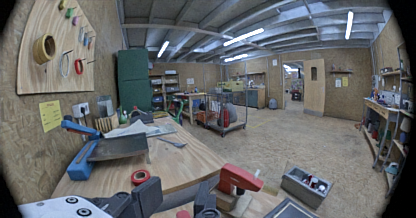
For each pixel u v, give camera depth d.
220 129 2.515
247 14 1.869
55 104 0.233
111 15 0.947
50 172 0.119
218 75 7.346
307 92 3.276
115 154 0.305
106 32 0.908
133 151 0.338
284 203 0.175
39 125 0.126
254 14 1.734
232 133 2.644
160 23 2.035
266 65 4.844
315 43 2.489
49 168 0.122
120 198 0.050
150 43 3.356
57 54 0.214
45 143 0.140
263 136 2.285
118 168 0.317
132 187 0.245
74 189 0.151
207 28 2.591
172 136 0.622
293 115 3.417
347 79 1.821
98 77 0.812
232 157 1.708
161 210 0.259
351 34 1.015
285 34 2.600
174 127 0.769
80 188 0.167
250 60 5.608
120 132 0.665
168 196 0.269
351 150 0.828
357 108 1.539
